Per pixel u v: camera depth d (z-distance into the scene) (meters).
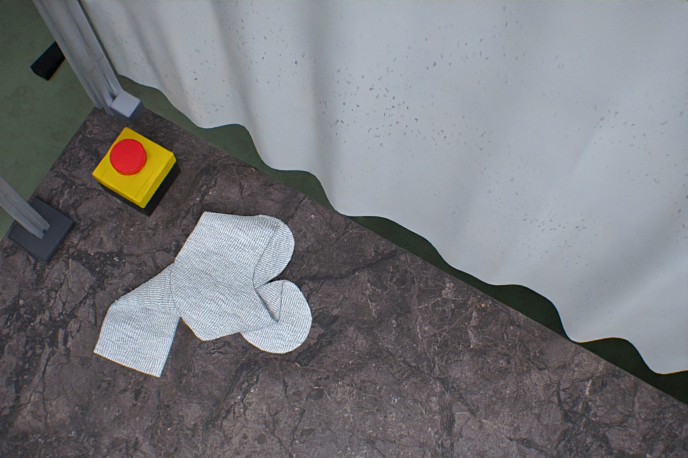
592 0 0.427
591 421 0.889
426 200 0.847
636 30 0.428
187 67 0.850
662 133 0.520
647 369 1.609
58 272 0.940
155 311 0.924
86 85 0.939
